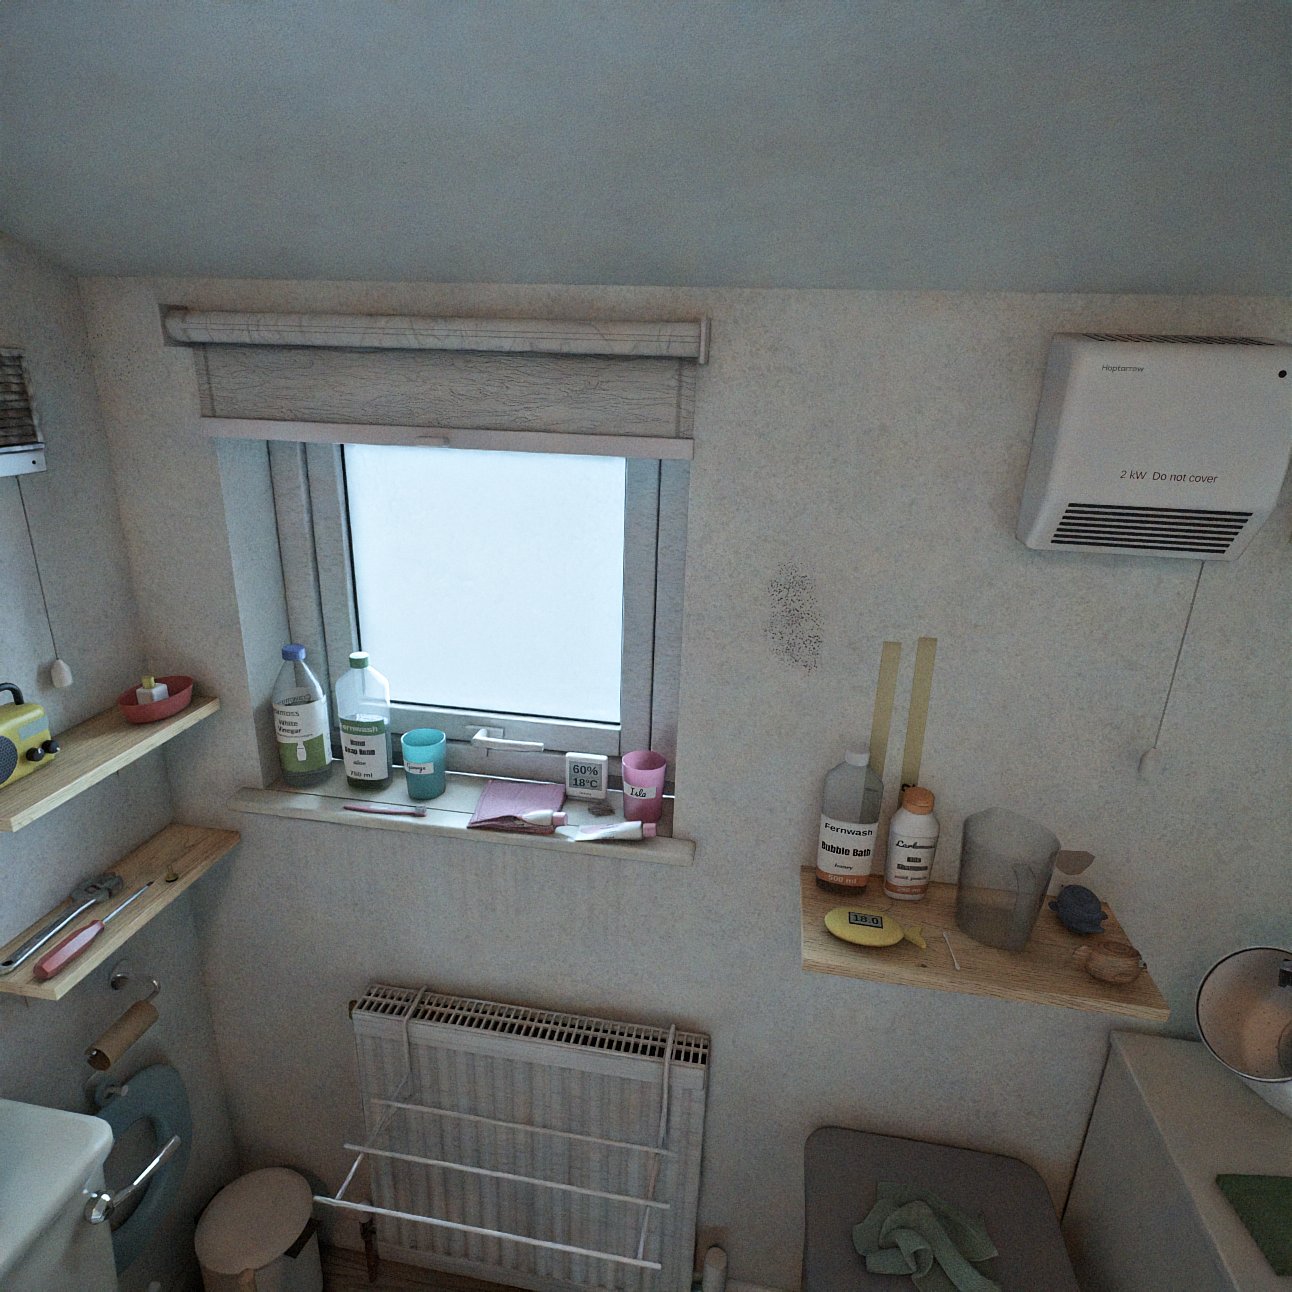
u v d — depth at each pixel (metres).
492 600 1.363
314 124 0.767
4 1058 1.133
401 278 1.061
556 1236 1.467
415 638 1.411
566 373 1.057
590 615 1.342
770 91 0.672
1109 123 0.674
